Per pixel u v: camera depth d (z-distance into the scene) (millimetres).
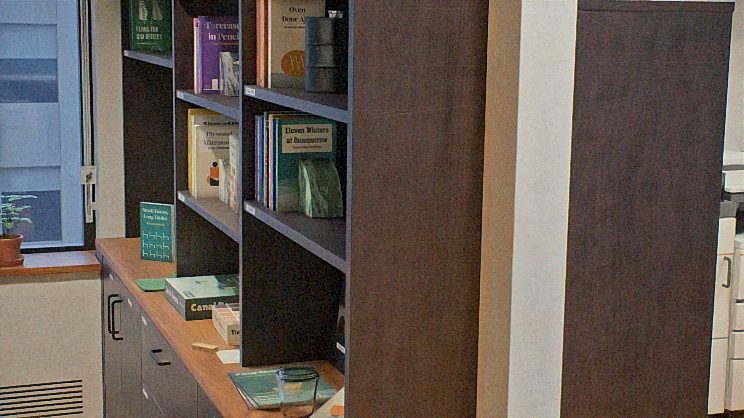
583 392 2632
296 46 3010
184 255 4025
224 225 3381
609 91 2538
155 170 5003
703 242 2680
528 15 2313
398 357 2444
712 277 2703
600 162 2557
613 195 2581
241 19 3090
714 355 5307
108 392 4816
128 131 4940
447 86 2389
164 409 3680
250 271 3202
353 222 2365
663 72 2576
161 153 5001
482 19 2392
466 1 2375
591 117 2533
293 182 2993
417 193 2402
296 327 3272
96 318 4898
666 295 2668
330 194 2922
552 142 2374
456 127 2409
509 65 2362
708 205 2669
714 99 2631
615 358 2647
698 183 2651
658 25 2554
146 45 4825
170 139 5004
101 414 4967
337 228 2781
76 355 4893
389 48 2334
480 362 2511
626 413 2679
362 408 2434
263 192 3116
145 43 4823
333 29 2809
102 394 4956
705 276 2696
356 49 2311
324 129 3000
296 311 3265
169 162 5018
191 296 3721
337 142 3230
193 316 3707
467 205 2445
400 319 2432
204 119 3843
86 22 4898
